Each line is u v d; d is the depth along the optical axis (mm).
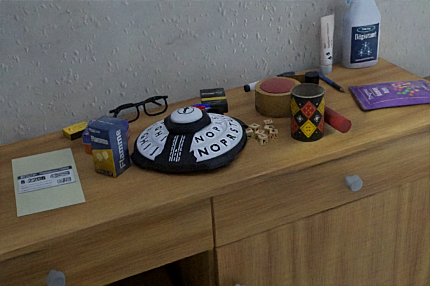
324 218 1332
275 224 1278
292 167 1206
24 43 1274
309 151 1237
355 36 1529
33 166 1242
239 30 1472
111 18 1329
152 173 1198
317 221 1327
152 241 1164
